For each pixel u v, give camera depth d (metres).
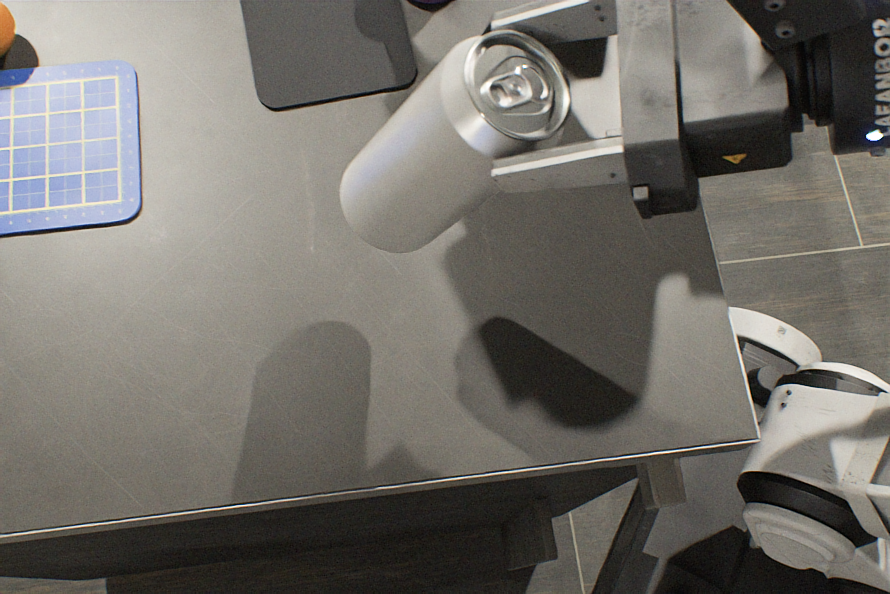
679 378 0.630
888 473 0.879
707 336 0.640
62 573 1.163
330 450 0.608
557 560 1.475
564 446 0.613
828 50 0.345
